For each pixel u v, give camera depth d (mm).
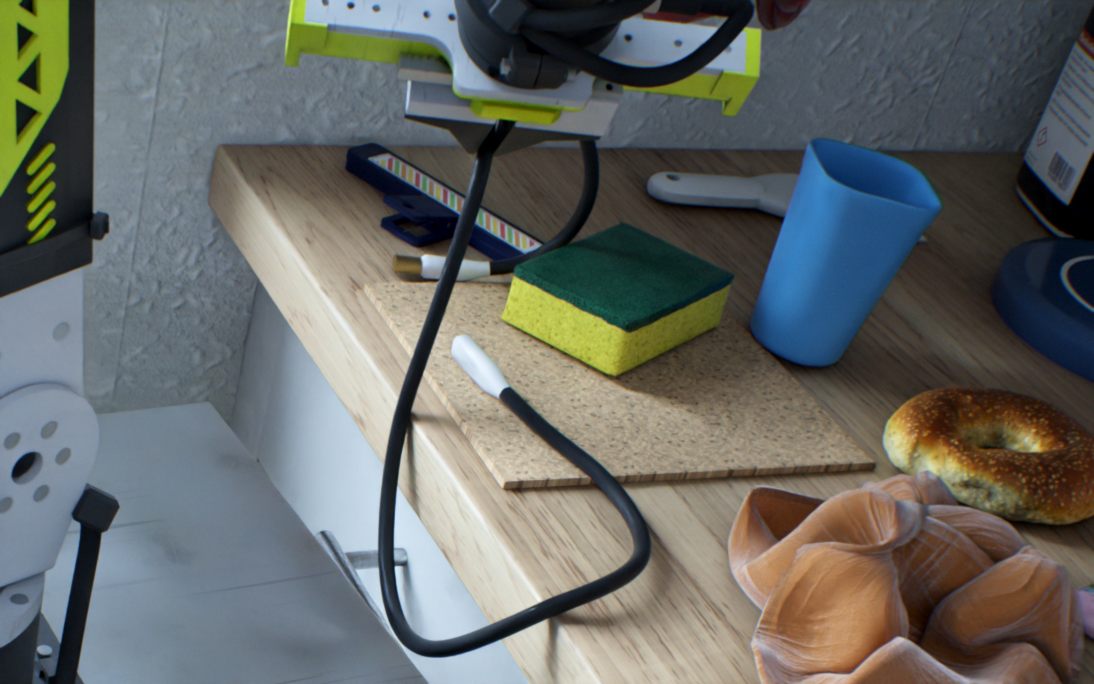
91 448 610
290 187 1036
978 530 814
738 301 1026
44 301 565
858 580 757
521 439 864
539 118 754
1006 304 1065
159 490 835
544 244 969
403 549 977
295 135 1083
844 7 1163
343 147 1090
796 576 770
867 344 1013
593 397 906
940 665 743
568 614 771
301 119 1078
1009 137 1280
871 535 775
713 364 955
